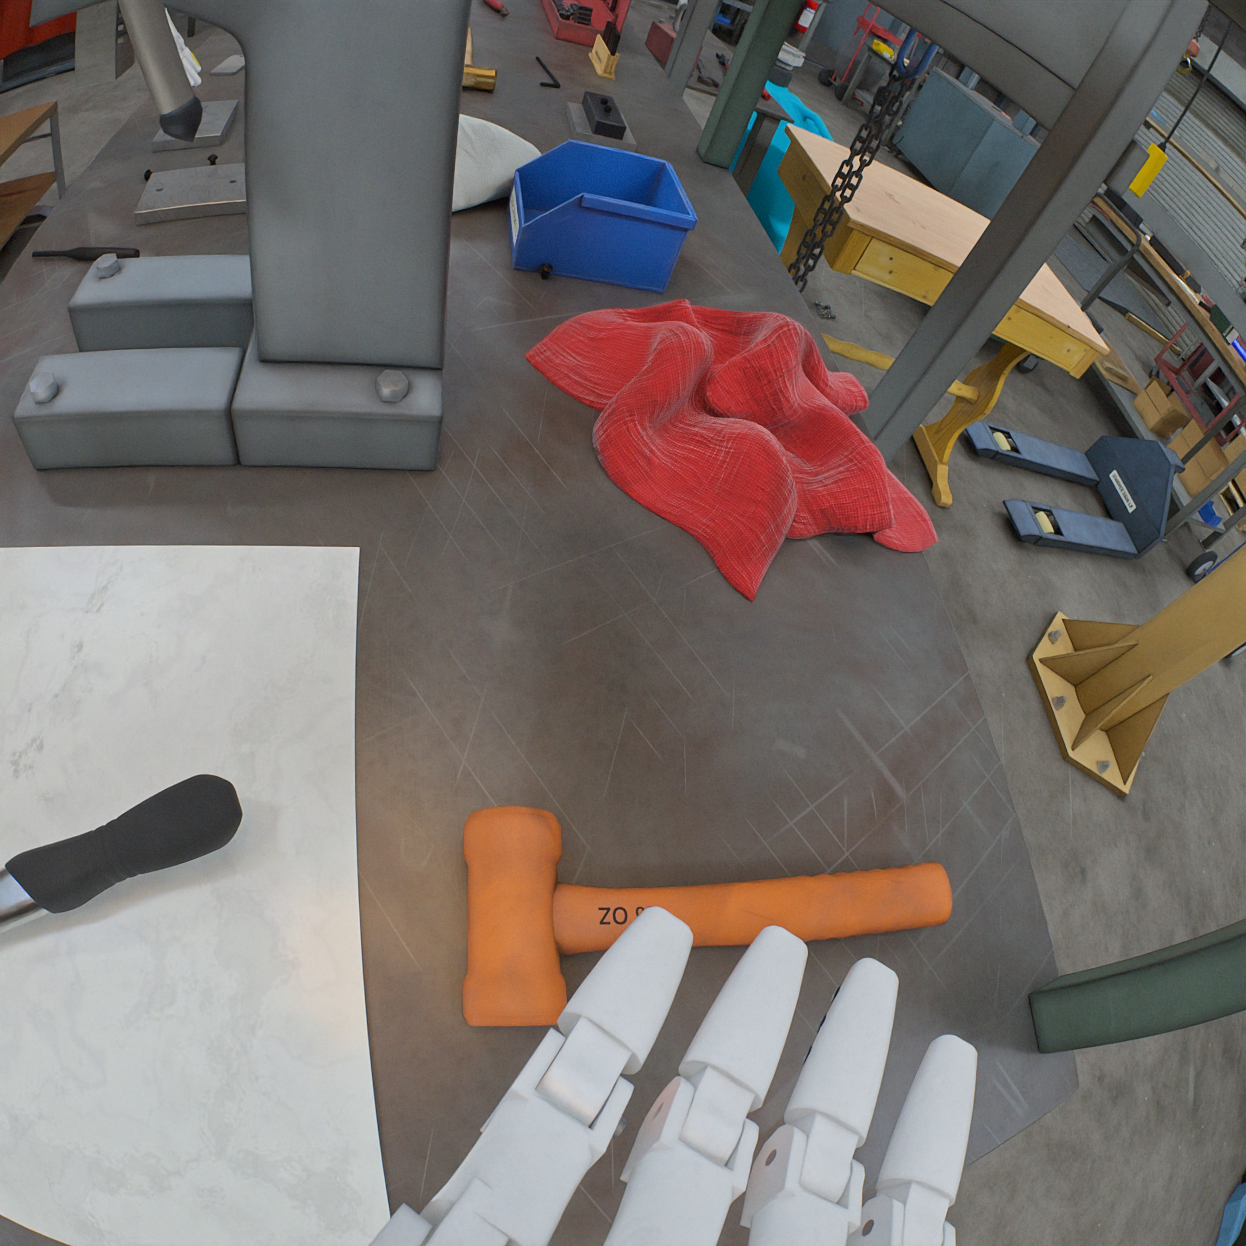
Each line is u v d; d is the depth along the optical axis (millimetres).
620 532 408
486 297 485
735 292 597
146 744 264
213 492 339
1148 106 358
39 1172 154
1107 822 1657
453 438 406
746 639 398
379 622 334
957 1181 78
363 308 320
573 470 422
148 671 280
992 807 394
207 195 448
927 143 3996
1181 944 260
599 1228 226
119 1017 207
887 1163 85
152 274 346
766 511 414
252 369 331
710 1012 98
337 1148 213
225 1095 209
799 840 344
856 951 321
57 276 379
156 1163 183
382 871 278
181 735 272
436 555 363
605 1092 78
